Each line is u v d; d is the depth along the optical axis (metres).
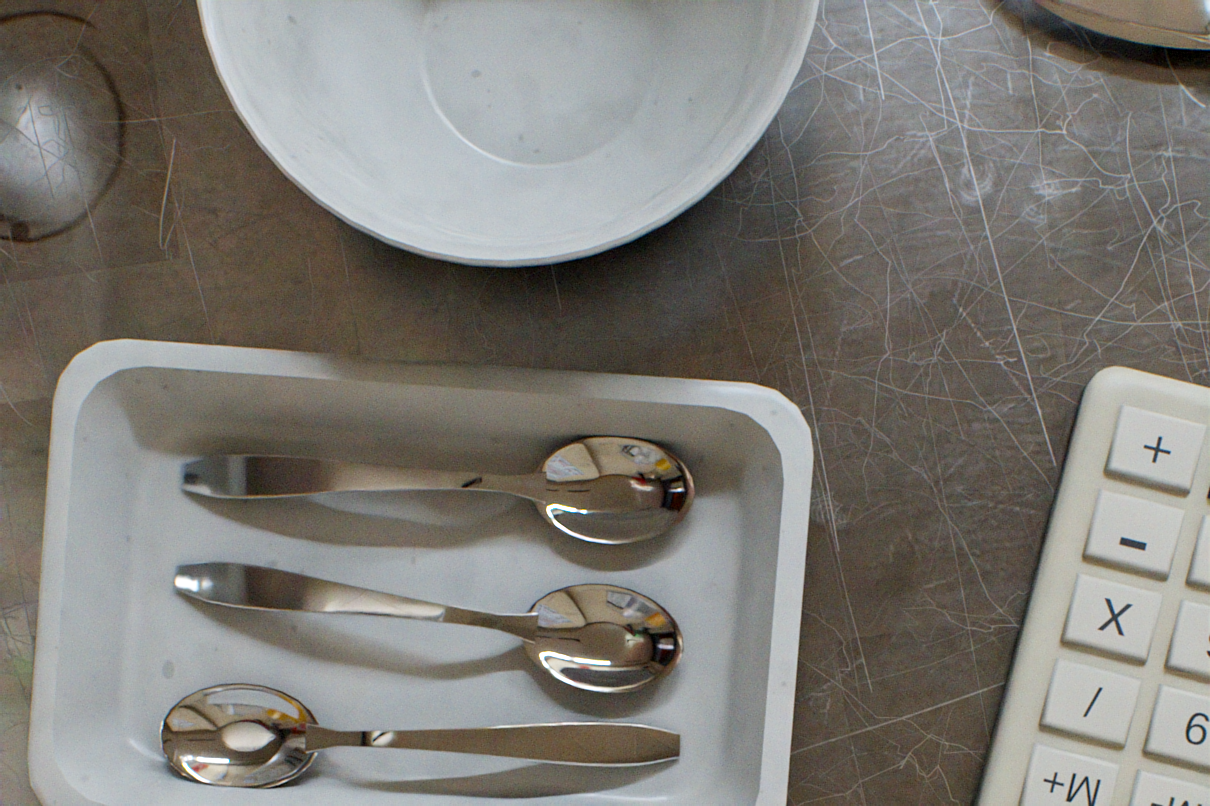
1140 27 0.468
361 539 0.480
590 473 0.476
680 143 0.463
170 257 0.485
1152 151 0.475
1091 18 0.468
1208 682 0.461
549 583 0.479
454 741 0.466
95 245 0.485
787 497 0.456
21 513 0.487
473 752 0.466
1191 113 0.474
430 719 0.480
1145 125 0.475
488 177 0.474
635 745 0.473
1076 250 0.476
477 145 0.479
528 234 0.456
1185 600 0.460
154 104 0.484
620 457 0.474
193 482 0.479
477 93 0.479
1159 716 0.459
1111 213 0.475
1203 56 0.474
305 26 0.455
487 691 0.480
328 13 0.462
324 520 0.481
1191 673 0.461
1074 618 0.460
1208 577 0.460
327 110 0.456
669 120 0.470
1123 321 0.476
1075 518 0.463
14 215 0.486
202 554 0.482
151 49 0.484
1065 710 0.459
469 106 0.479
